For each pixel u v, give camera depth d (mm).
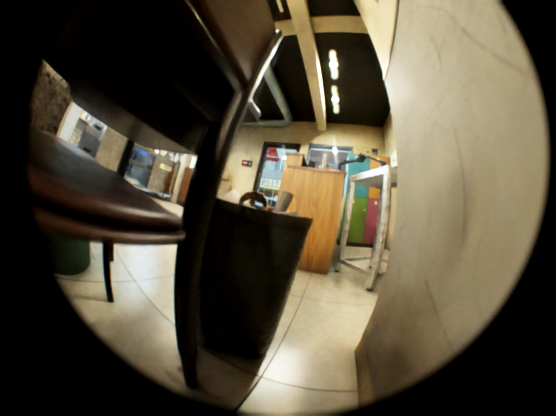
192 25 141
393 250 326
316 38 1869
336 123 3866
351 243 2419
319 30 1667
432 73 202
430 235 185
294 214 424
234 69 187
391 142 2802
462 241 100
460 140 142
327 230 1187
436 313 72
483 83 75
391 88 486
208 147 285
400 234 315
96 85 101
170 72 170
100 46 80
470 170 116
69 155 89
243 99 212
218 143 188
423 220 225
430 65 202
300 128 4076
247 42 187
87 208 52
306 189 1365
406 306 152
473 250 72
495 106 62
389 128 2953
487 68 59
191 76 210
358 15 1344
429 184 230
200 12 102
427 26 163
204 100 251
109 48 99
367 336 205
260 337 215
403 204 343
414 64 274
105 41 85
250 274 270
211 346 174
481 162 94
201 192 168
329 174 1362
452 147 164
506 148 50
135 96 183
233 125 200
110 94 133
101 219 65
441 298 83
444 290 88
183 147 321
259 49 224
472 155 113
